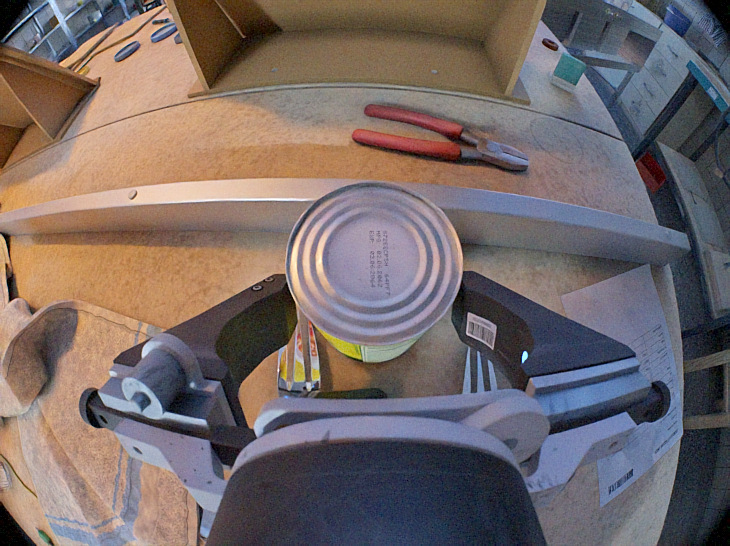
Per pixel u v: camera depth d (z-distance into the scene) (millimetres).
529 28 212
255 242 246
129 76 380
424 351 215
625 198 268
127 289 231
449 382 207
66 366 186
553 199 263
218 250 244
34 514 114
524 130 296
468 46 350
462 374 209
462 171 271
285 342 129
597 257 241
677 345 206
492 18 295
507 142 287
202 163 279
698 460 688
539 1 177
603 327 217
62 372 181
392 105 303
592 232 201
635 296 226
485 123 296
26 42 855
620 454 174
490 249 243
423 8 303
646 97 1193
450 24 332
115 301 227
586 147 293
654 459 165
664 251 206
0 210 290
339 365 212
